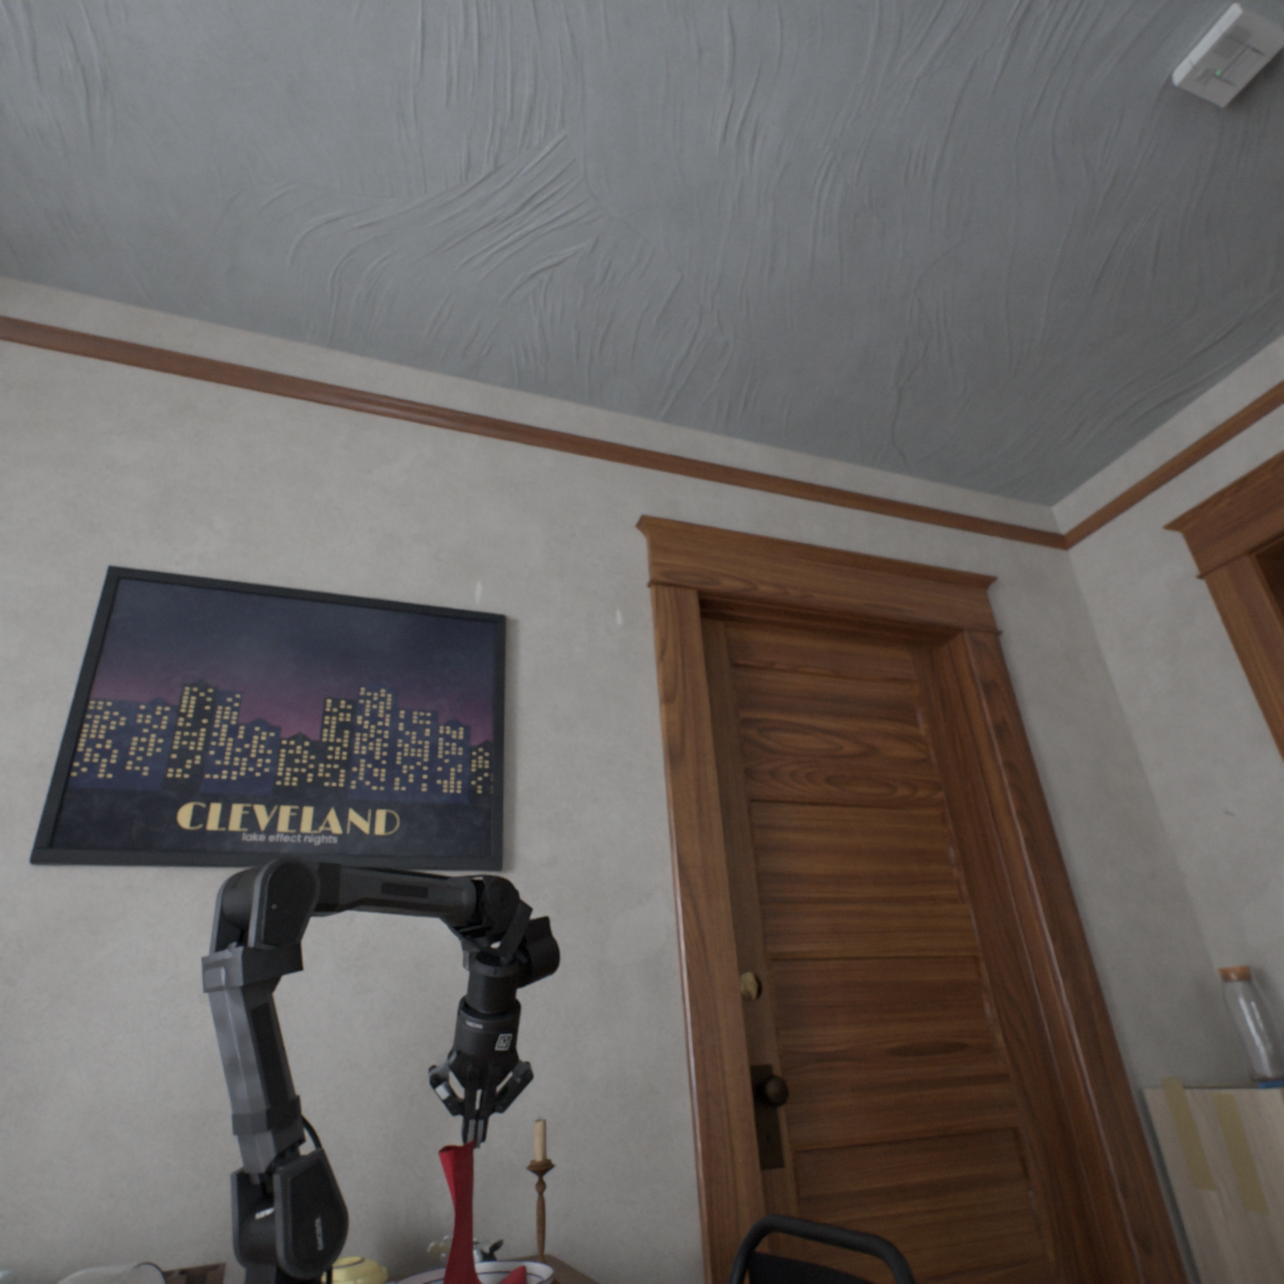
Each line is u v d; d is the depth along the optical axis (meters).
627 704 1.828
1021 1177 1.766
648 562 2.023
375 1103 1.334
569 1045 1.475
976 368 2.153
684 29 1.409
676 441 2.249
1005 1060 1.861
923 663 2.319
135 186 1.594
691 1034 1.541
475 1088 0.980
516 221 1.704
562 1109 1.426
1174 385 2.257
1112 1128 1.769
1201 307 2.020
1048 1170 1.779
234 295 1.822
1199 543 2.235
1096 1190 1.750
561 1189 1.373
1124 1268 1.677
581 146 1.574
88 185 1.587
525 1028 1.462
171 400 1.761
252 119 1.497
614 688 1.835
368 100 1.479
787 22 1.409
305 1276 0.689
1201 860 2.158
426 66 1.436
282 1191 0.697
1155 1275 1.657
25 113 1.467
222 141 1.528
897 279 1.890
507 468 2.001
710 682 2.030
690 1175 1.452
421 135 1.539
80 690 1.429
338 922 1.431
